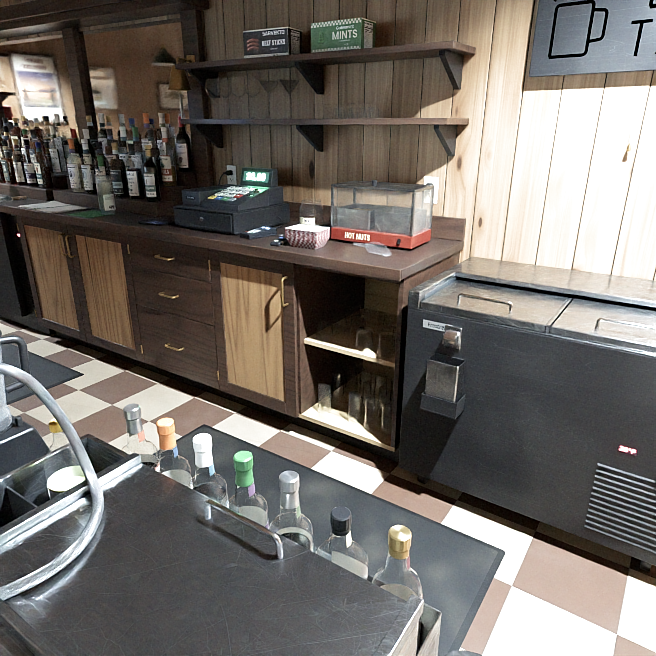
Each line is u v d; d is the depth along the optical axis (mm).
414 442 2086
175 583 797
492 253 2343
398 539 806
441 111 2287
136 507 954
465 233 2385
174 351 2864
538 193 2166
